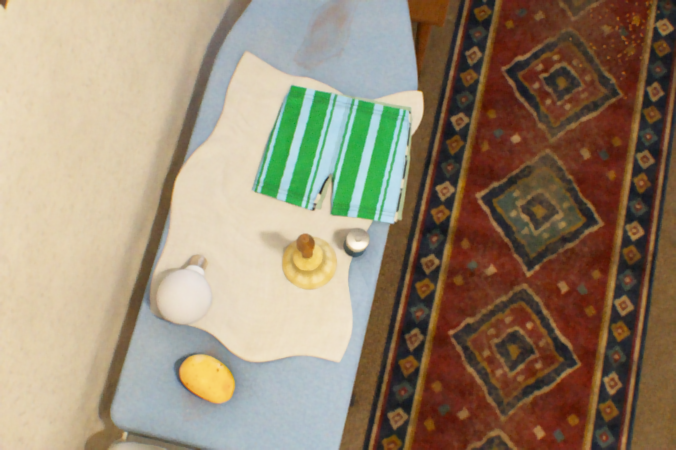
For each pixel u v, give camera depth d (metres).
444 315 1.974
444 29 2.175
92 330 1.074
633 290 1.985
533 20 2.174
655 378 1.936
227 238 1.147
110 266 1.088
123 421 1.086
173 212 1.159
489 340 1.957
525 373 1.937
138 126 1.076
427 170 2.069
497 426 1.906
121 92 0.990
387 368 1.943
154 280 1.134
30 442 0.950
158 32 1.073
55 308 0.936
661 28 2.164
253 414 1.087
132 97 1.031
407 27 1.231
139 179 1.127
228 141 1.185
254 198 1.163
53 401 0.992
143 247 1.213
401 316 1.974
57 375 0.987
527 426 1.905
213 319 1.116
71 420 1.070
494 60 2.145
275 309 1.122
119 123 1.006
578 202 2.044
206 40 1.301
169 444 1.093
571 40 2.158
